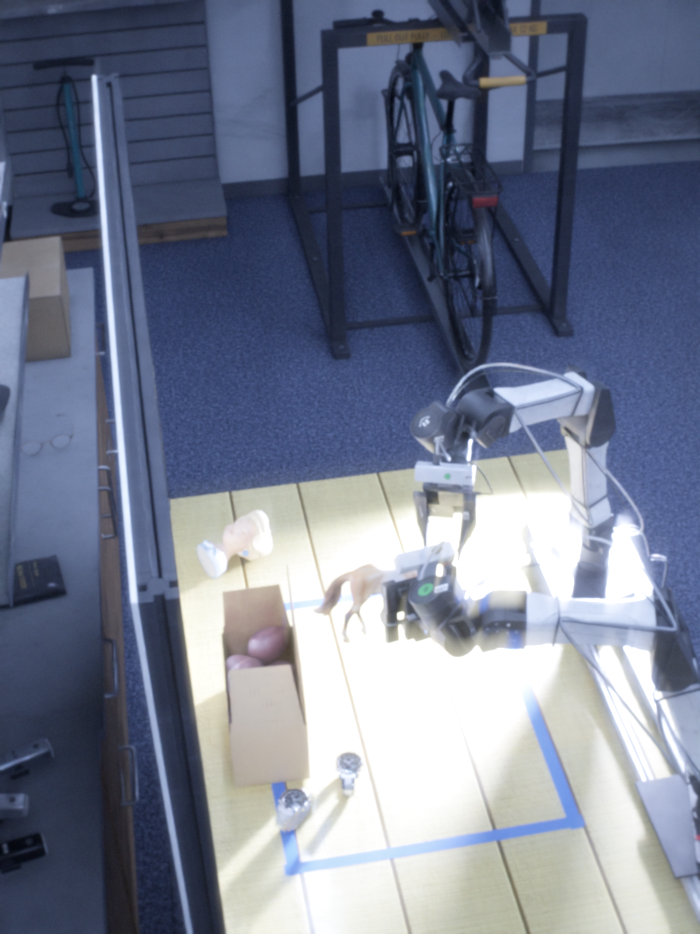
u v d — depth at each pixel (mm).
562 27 4454
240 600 2323
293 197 6020
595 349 5025
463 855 2157
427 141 5150
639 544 4145
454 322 5014
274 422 4702
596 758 2308
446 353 5024
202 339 5145
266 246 5723
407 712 2405
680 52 6226
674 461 4472
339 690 2452
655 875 2113
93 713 2432
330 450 4565
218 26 5607
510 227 5745
